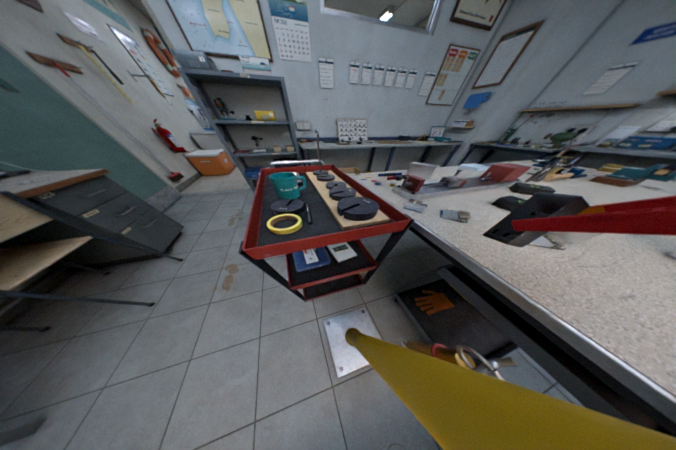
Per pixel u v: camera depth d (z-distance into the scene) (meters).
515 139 1.816
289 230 0.307
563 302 0.190
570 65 1.482
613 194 0.500
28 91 0.954
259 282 0.932
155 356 0.633
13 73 0.918
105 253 0.915
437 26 1.364
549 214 0.160
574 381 0.234
